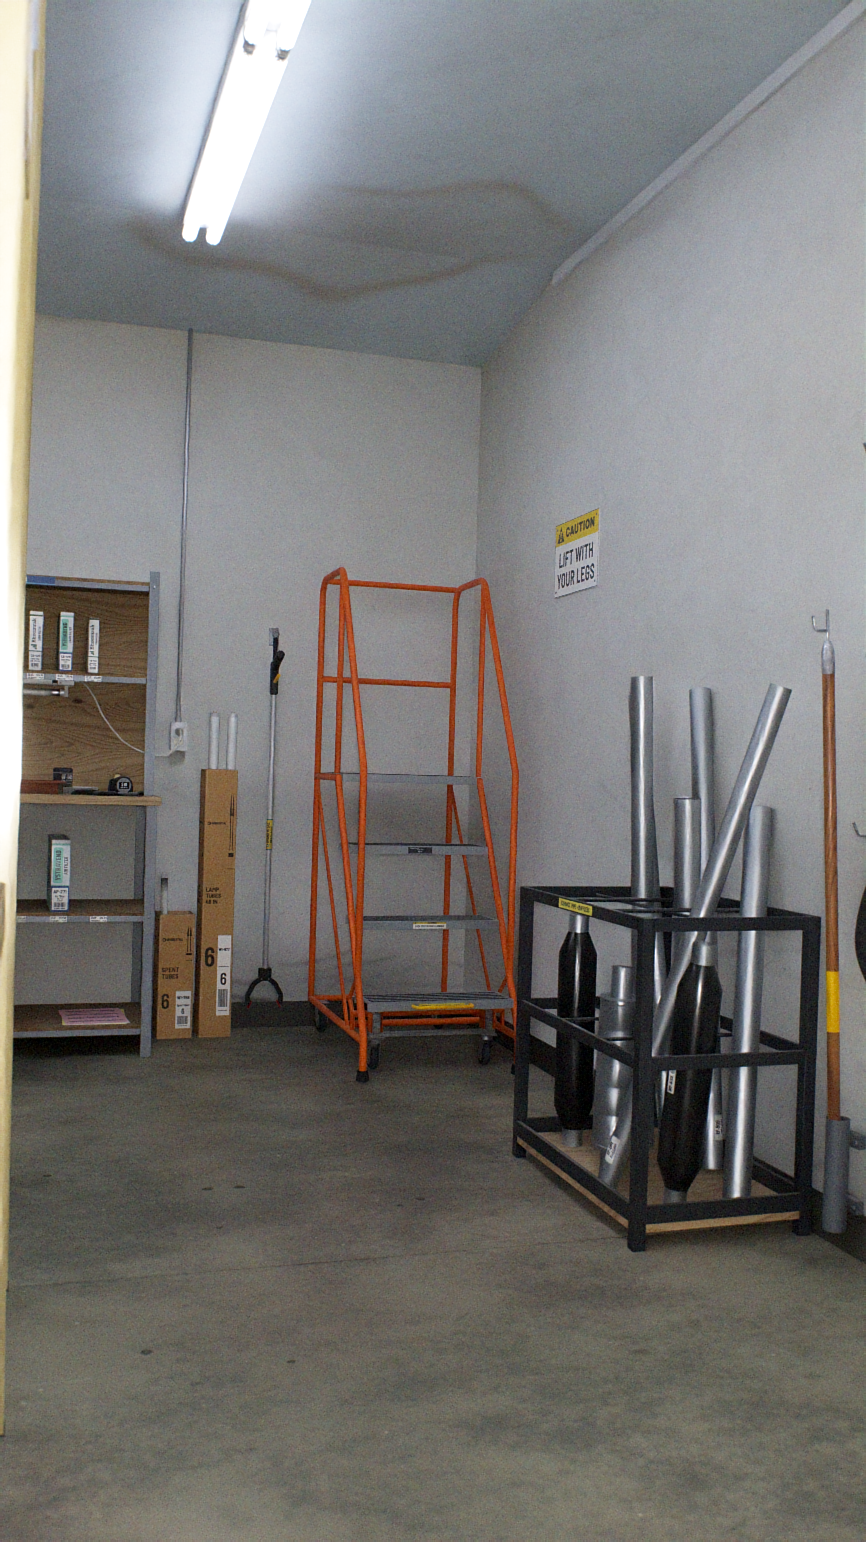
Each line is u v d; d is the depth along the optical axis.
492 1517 1.794
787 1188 3.027
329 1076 4.356
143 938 4.550
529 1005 3.437
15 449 1.101
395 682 5.183
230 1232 2.872
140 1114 3.812
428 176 3.887
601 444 4.221
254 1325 2.396
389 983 5.294
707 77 3.277
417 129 3.599
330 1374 2.210
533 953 4.660
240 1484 1.858
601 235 4.218
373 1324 2.417
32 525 4.865
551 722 4.561
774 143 3.261
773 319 3.249
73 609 4.906
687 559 3.647
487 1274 2.676
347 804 5.234
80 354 4.909
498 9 3.009
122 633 4.960
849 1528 1.785
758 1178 3.147
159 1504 1.799
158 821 5.014
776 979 3.158
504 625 5.038
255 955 5.130
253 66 3.202
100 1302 2.474
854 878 2.872
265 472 5.123
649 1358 2.306
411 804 5.314
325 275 4.617
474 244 4.387
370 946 5.269
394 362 5.273
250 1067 4.450
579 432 4.395
